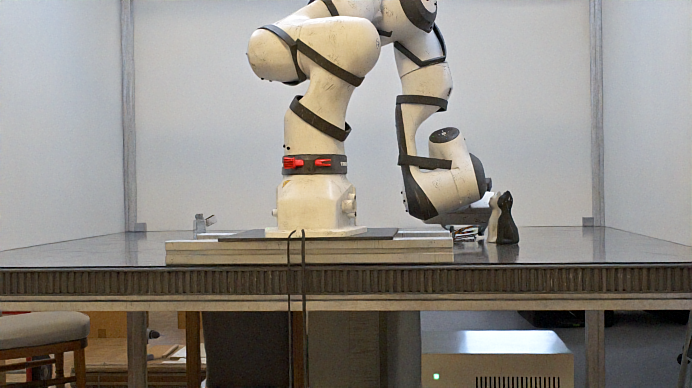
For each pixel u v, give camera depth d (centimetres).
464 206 203.7
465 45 260.9
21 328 249.0
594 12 254.1
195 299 150.1
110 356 458.9
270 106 266.9
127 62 268.8
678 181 178.7
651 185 200.4
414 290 141.3
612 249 167.3
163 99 270.2
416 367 367.5
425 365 197.0
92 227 242.9
